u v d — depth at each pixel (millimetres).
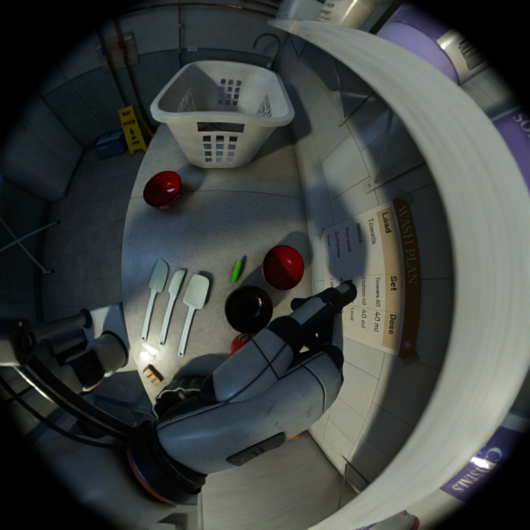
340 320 126
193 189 375
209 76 220
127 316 289
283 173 479
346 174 294
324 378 72
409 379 149
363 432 198
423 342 144
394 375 182
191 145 259
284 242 462
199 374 350
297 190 493
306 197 487
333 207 363
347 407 280
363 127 198
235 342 375
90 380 139
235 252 412
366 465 132
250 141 288
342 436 258
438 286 130
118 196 895
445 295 118
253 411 55
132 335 289
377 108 143
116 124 573
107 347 266
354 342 304
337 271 368
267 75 251
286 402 60
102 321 315
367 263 273
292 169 494
